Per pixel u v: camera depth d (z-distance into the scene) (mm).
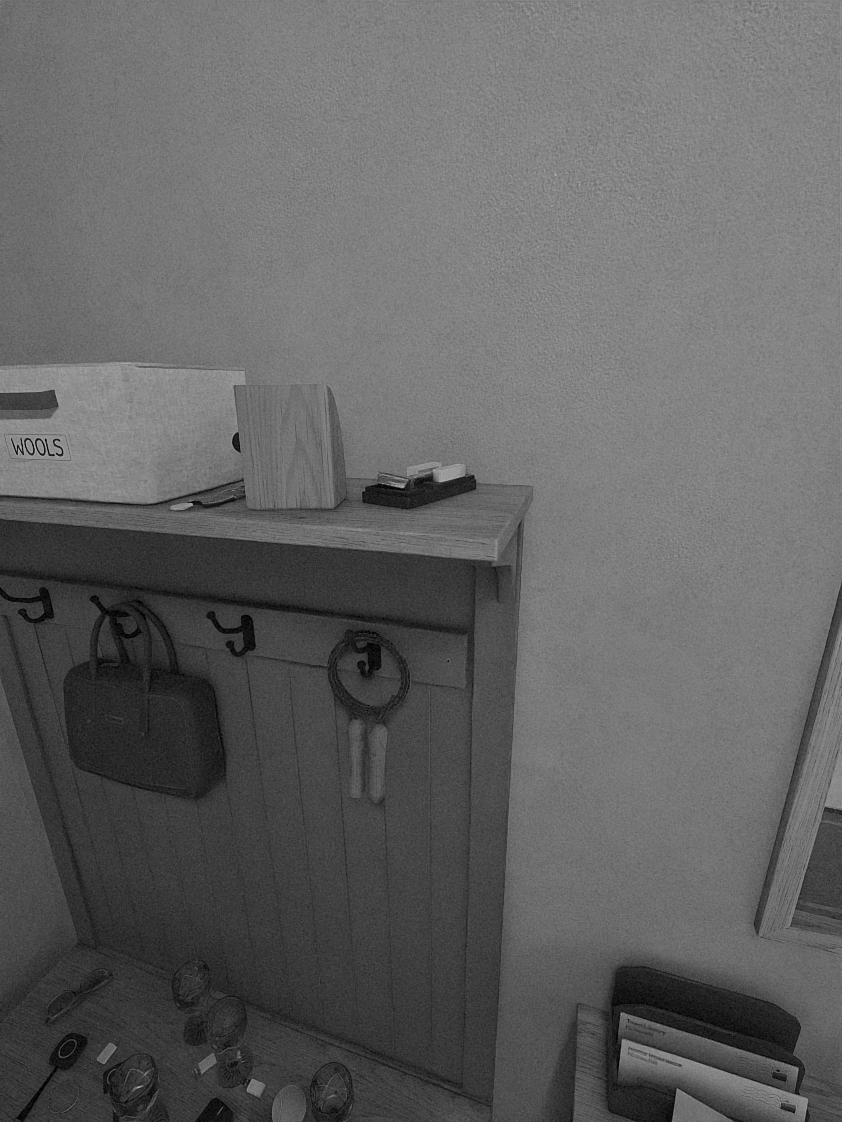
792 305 557
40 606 1024
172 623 929
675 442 630
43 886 1377
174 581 922
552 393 655
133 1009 1241
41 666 1108
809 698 671
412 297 672
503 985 994
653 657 717
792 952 787
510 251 622
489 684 780
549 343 639
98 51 699
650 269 586
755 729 704
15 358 899
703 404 609
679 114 538
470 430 700
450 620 779
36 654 1101
